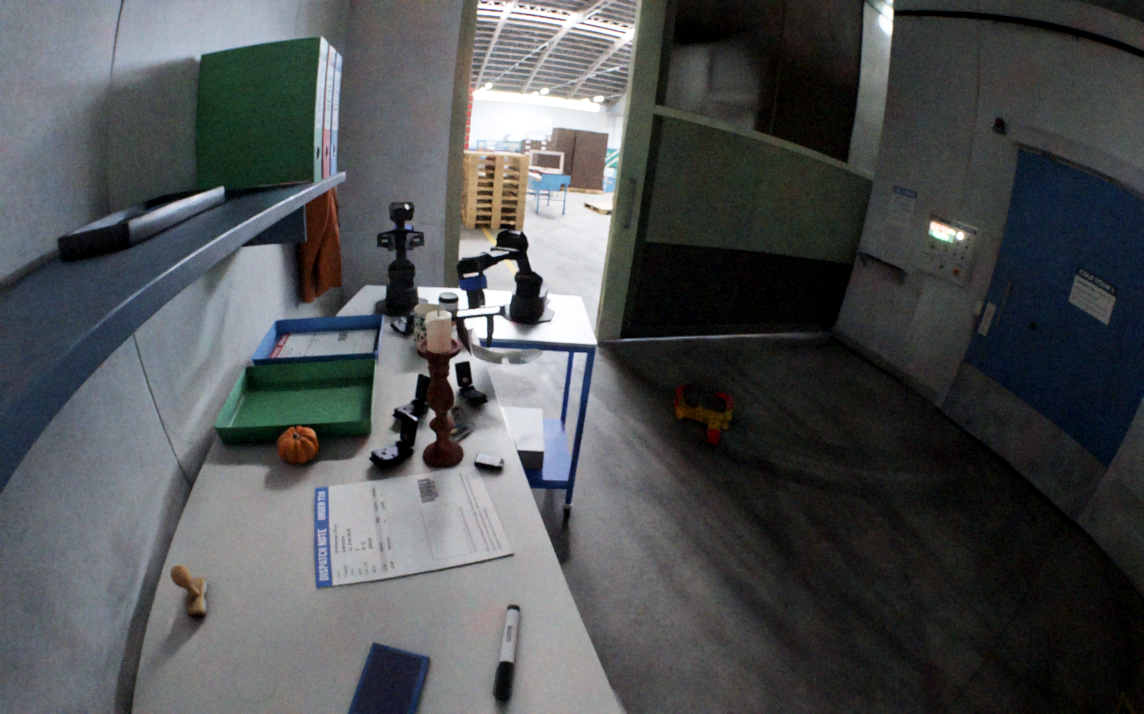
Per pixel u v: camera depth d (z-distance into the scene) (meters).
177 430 0.620
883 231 3.588
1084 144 1.248
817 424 2.714
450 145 2.480
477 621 0.498
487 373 1.085
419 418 0.885
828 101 3.546
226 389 0.880
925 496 2.023
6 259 0.178
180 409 0.641
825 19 3.227
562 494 1.980
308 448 0.691
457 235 2.765
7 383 0.086
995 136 2.151
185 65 0.506
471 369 1.094
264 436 0.724
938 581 1.437
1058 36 1.096
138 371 0.499
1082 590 1.006
